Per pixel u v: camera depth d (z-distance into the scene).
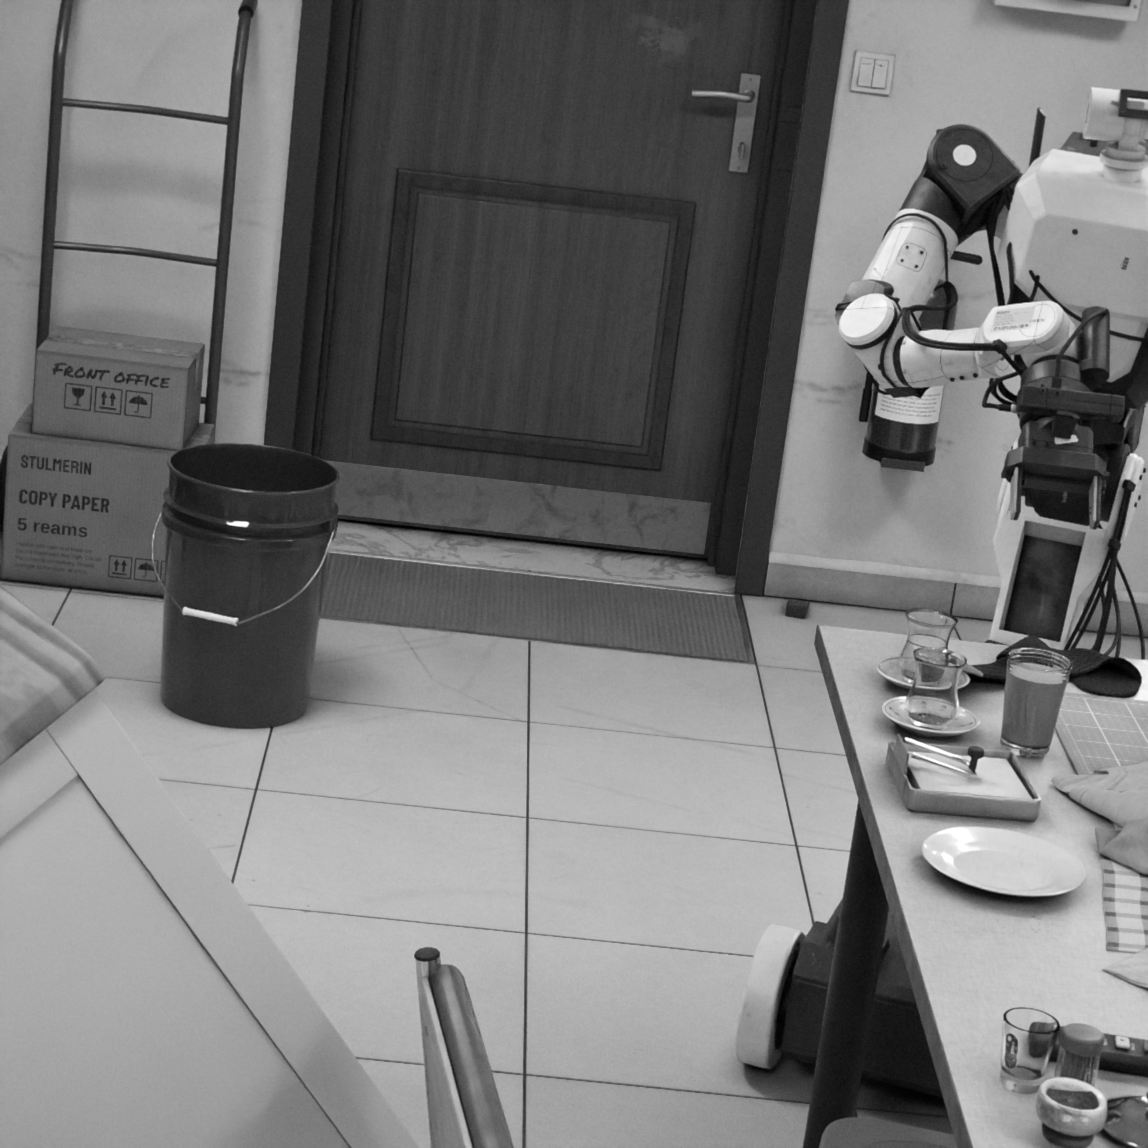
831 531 6.043
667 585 6.071
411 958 4.170
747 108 5.949
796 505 6.024
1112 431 3.751
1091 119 3.613
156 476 5.509
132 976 2.245
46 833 2.157
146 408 5.475
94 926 2.210
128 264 5.845
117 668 5.187
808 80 5.734
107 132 5.760
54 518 5.533
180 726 4.948
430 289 6.061
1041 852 2.848
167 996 2.271
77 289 5.859
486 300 6.070
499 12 5.888
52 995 2.208
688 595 6.021
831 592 6.075
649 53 5.918
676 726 5.245
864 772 3.041
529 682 5.385
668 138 5.973
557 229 6.025
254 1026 2.332
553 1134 3.715
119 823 2.185
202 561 4.878
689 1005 4.131
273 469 5.110
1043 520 3.778
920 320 5.731
